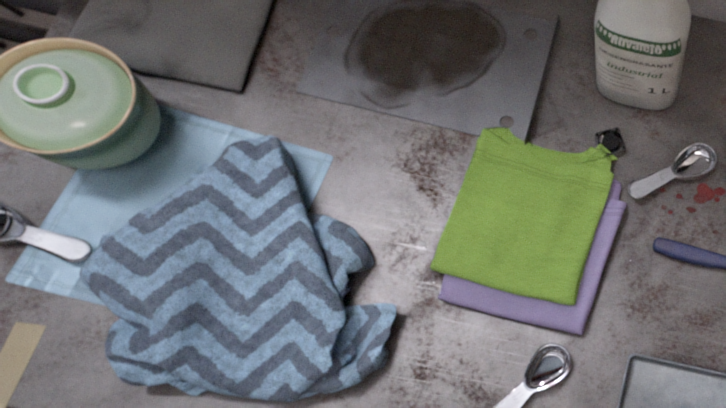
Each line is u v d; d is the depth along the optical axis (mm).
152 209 709
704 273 790
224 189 735
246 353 706
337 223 759
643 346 762
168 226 703
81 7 831
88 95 713
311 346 703
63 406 713
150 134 756
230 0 825
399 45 844
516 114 830
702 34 880
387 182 797
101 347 729
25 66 717
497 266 752
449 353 746
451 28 855
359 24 848
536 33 864
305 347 706
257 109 811
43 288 742
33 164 777
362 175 797
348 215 783
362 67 833
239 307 712
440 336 751
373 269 767
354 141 808
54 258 750
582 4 880
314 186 789
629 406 738
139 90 737
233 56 811
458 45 850
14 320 732
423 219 787
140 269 696
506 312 750
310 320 716
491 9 867
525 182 789
